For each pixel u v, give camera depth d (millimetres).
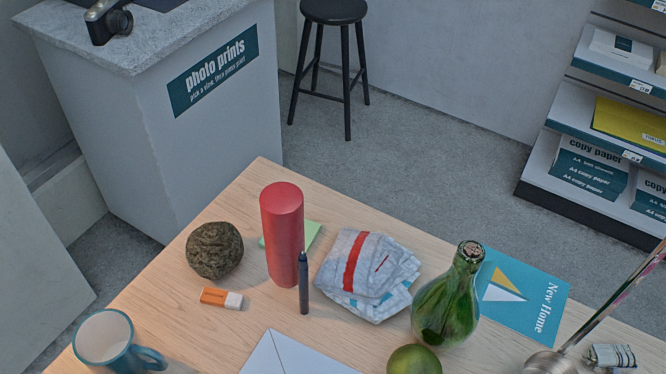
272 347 636
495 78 2185
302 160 2176
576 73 1936
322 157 2195
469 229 1941
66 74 1291
